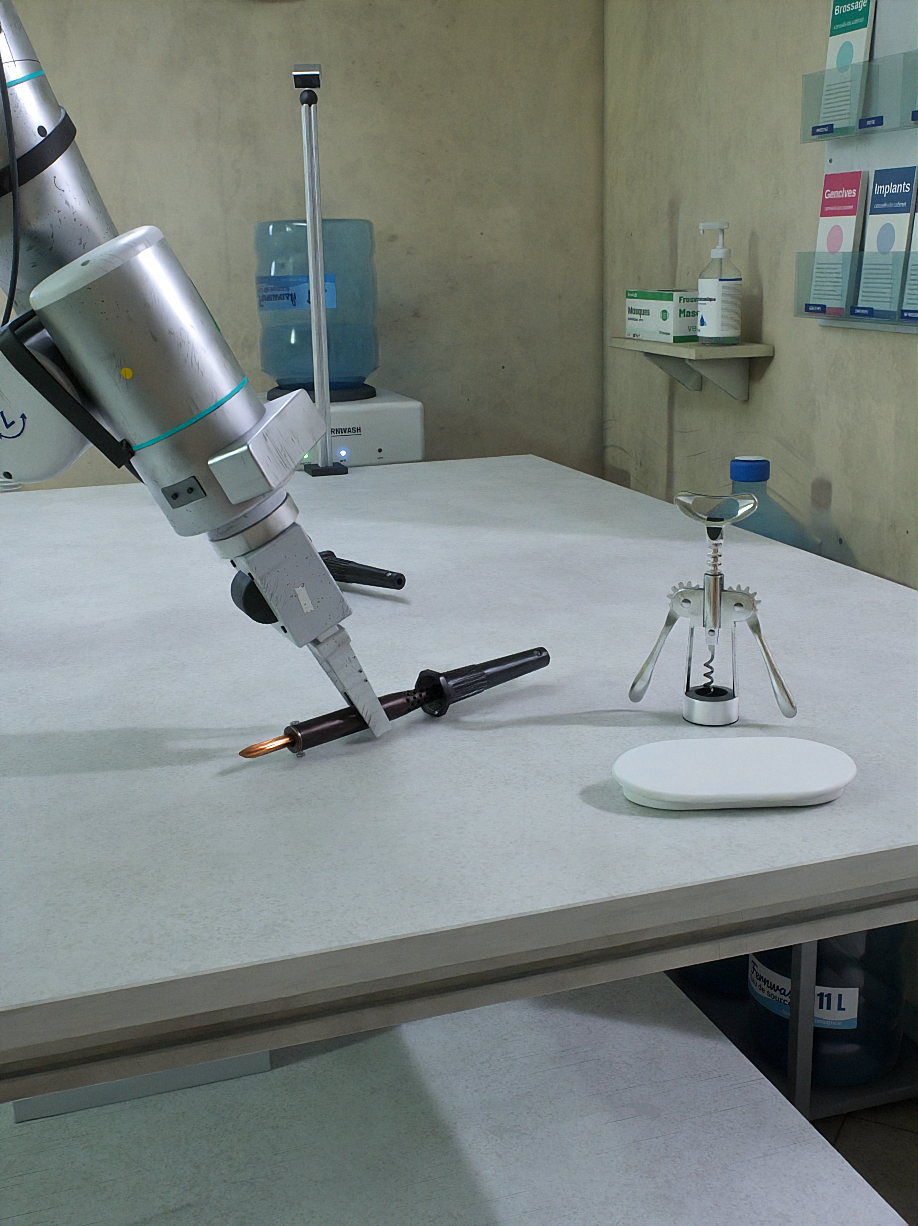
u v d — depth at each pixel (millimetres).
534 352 3023
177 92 2685
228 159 2741
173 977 710
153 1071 729
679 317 2461
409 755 1010
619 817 893
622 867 822
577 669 1204
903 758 982
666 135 2680
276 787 956
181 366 902
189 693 1163
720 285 2344
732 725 1057
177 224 2741
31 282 1010
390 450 2573
